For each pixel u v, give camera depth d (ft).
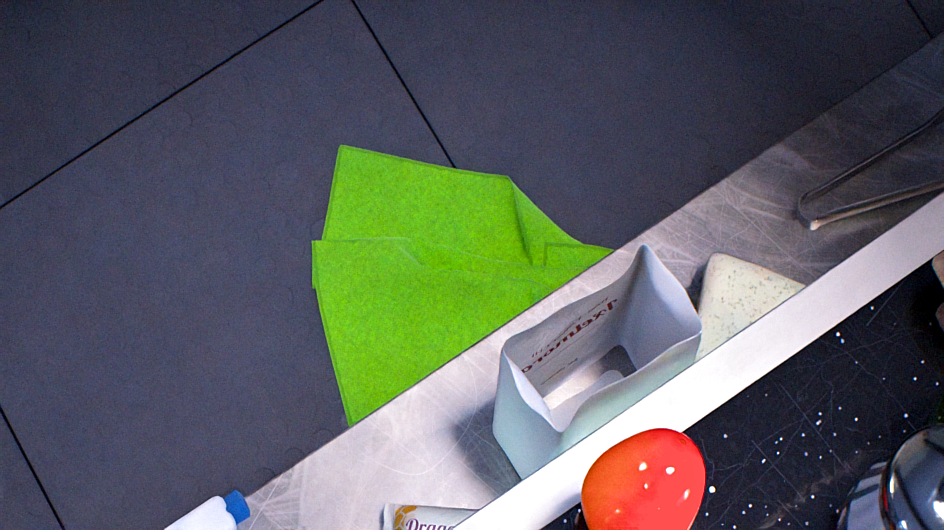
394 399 5.894
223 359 7.485
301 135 7.643
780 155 5.996
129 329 7.520
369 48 7.702
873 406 4.212
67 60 7.740
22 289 7.566
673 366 5.309
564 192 7.563
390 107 7.653
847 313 4.374
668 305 5.294
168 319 7.522
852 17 7.663
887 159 5.983
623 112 7.617
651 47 7.664
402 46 7.699
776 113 7.596
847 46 7.640
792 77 7.622
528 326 5.921
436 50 7.691
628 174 7.568
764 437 4.207
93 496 7.403
